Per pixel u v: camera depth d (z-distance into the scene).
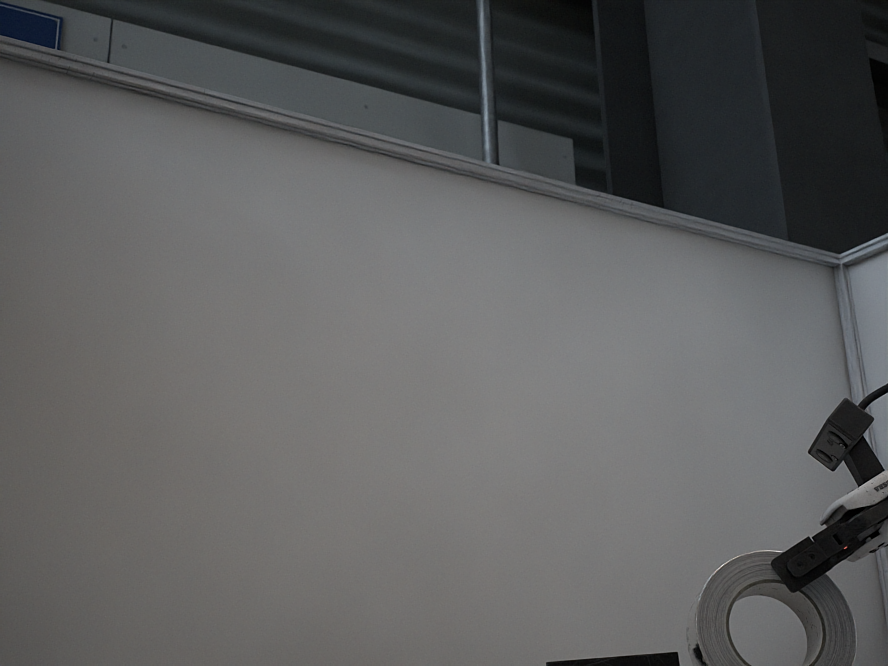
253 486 1.408
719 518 1.796
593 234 1.838
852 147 2.624
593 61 3.451
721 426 1.858
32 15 2.344
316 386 1.495
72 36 2.378
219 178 1.512
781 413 1.942
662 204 3.088
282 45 2.898
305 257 1.545
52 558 1.260
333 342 1.528
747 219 2.790
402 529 1.498
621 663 0.990
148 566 1.312
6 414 1.281
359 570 1.448
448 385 1.604
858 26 2.783
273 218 1.537
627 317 1.822
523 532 1.595
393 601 1.460
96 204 1.411
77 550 1.277
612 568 1.657
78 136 1.426
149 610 1.298
